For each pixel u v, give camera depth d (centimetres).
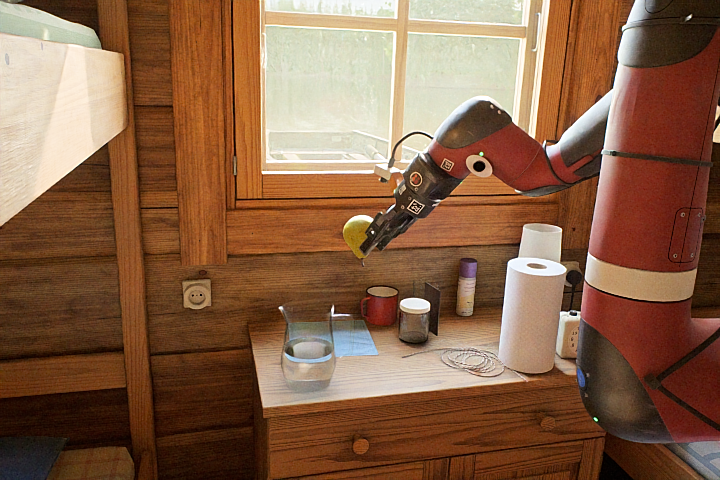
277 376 127.8
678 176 56.7
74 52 78.1
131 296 141.7
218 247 146.9
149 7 131.2
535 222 167.3
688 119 55.5
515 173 95.3
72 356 144.3
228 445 164.3
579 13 155.3
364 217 111.9
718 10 53.6
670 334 60.4
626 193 59.1
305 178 149.5
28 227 136.9
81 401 150.9
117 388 152.3
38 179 59.3
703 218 58.8
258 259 152.4
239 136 142.9
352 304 162.2
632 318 60.5
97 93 94.0
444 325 156.9
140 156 138.8
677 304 59.9
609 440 181.7
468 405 129.1
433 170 96.0
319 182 150.7
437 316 149.1
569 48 157.5
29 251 138.5
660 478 161.3
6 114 50.4
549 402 134.3
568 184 92.4
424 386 125.8
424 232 159.8
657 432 62.8
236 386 160.3
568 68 159.0
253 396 160.6
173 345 153.0
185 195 141.7
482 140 93.5
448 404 127.7
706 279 190.1
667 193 57.2
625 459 174.9
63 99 71.0
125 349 144.8
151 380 152.2
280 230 149.9
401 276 163.5
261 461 140.4
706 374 61.3
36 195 58.4
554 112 161.4
